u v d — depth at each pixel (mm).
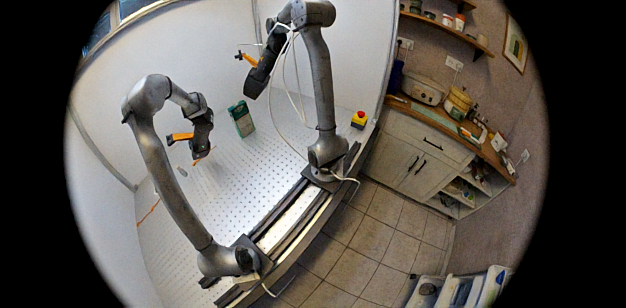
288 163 546
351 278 684
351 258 801
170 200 132
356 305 505
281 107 845
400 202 1070
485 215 354
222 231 352
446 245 631
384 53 466
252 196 449
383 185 1220
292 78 910
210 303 157
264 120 759
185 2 262
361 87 654
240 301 194
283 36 360
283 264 296
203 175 509
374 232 924
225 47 659
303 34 211
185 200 160
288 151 590
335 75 703
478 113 503
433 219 865
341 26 490
